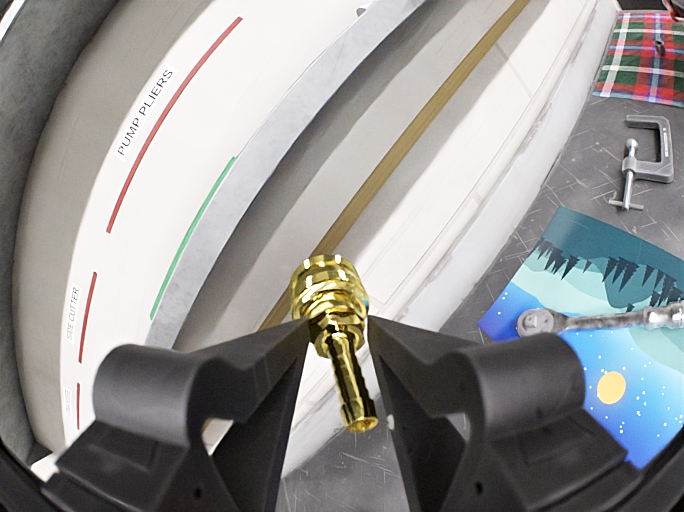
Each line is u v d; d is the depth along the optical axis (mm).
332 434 451
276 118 125
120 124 183
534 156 332
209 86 198
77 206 195
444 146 308
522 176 339
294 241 282
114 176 200
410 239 347
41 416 259
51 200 179
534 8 238
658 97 172
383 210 321
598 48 274
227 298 286
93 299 236
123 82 165
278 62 206
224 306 289
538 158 335
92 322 245
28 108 104
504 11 218
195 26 165
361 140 258
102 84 157
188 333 289
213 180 235
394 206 323
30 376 230
